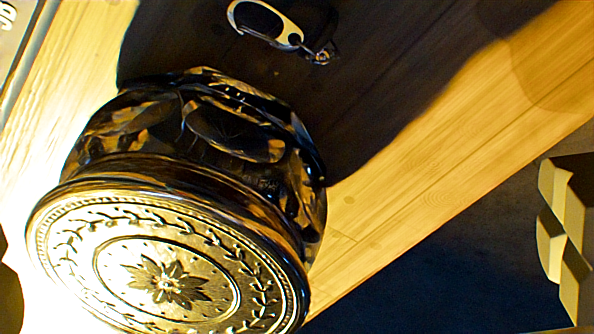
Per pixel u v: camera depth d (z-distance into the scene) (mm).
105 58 256
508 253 1802
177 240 227
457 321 2052
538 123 247
